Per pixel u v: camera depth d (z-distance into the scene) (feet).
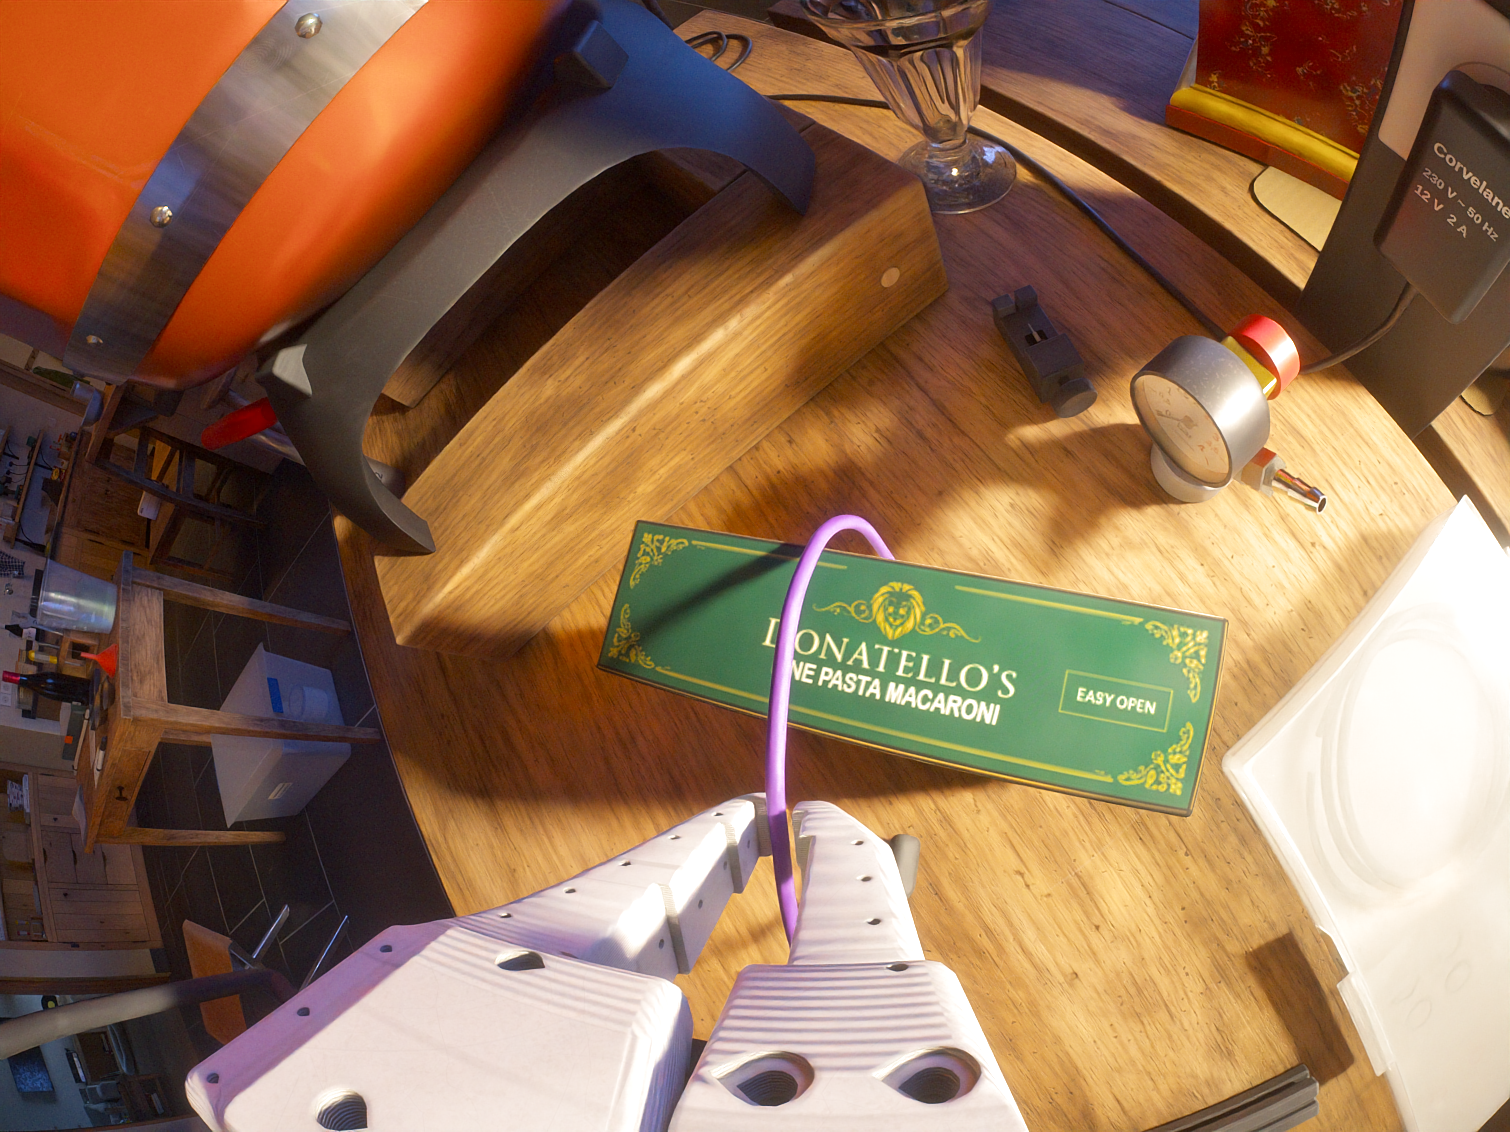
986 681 0.357
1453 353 0.435
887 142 1.005
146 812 8.587
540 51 0.493
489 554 0.825
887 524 0.849
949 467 0.829
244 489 8.197
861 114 1.050
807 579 0.380
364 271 0.585
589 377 0.806
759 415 0.904
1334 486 0.585
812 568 0.389
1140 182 1.007
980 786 0.719
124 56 0.179
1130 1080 0.519
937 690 0.368
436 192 0.548
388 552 0.914
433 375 1.352
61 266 0.274
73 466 9.261
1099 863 0.631
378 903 4.900
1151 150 0.967
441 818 1.067
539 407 0.833
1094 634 0.335
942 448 0.839
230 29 0.221
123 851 8.143
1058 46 1.114
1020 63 1.149
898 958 0.181
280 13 0.235
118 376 0.435
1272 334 0.446
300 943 5.386
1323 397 0.606
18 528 8.009
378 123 0.366
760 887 0.800
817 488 0.904
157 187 0.271
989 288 0.859
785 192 0.680
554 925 0.214
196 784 7.302
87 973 5.607
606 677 0.979
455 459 0.889
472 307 1.271
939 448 0.841
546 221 1.198
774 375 0.849
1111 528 0.719
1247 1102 0.411
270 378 0.618
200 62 0.226
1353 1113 0.323
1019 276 0.843
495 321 1.339
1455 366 0.442
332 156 0.361
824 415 0.926
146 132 0.237
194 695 7.789
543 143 0.546
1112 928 0.600
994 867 0.685
